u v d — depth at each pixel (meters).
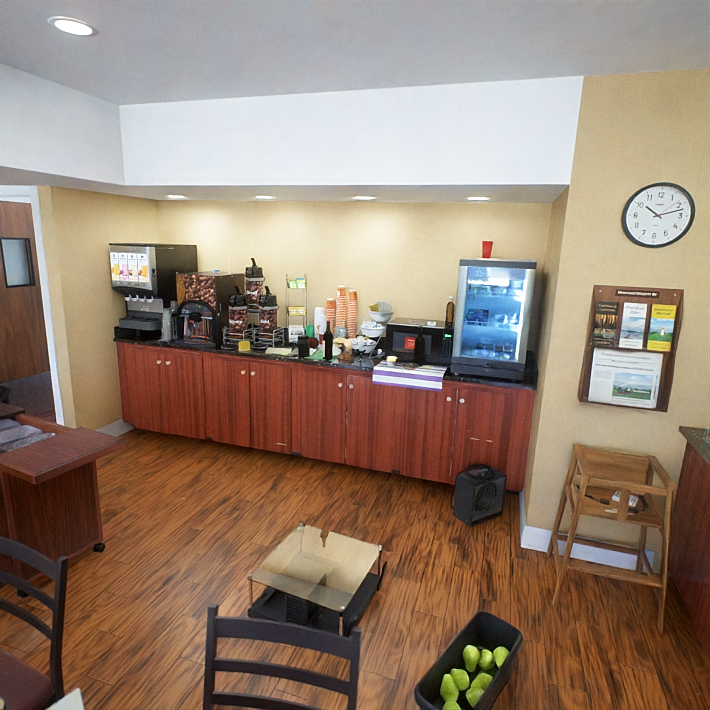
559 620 2.327
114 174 3.147
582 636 2.236
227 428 3.962
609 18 1.729
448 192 3.006
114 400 4.214
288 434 3.792
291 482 3.562
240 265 4.350
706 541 2.174
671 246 2.346
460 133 2.533
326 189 3.072
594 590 2.540
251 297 4.099
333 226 4.006
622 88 2.275
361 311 4.085
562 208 2.672
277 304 3.991
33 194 3.479
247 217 4.230
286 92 2.729
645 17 1.713
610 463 2.534
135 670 1.984
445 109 2.531
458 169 2.572
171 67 2.386
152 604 2.341
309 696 1.897
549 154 2.426
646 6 1.636
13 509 2.255
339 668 2.025
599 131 2.339
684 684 2.005
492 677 1.882
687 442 2.493
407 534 2.974
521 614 2.357
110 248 3.920
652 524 2.250
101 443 2.411
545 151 2.428
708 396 2.431
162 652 2.074
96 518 2.666
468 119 2.507
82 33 2.006
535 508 2.829
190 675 1.970
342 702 1.877
